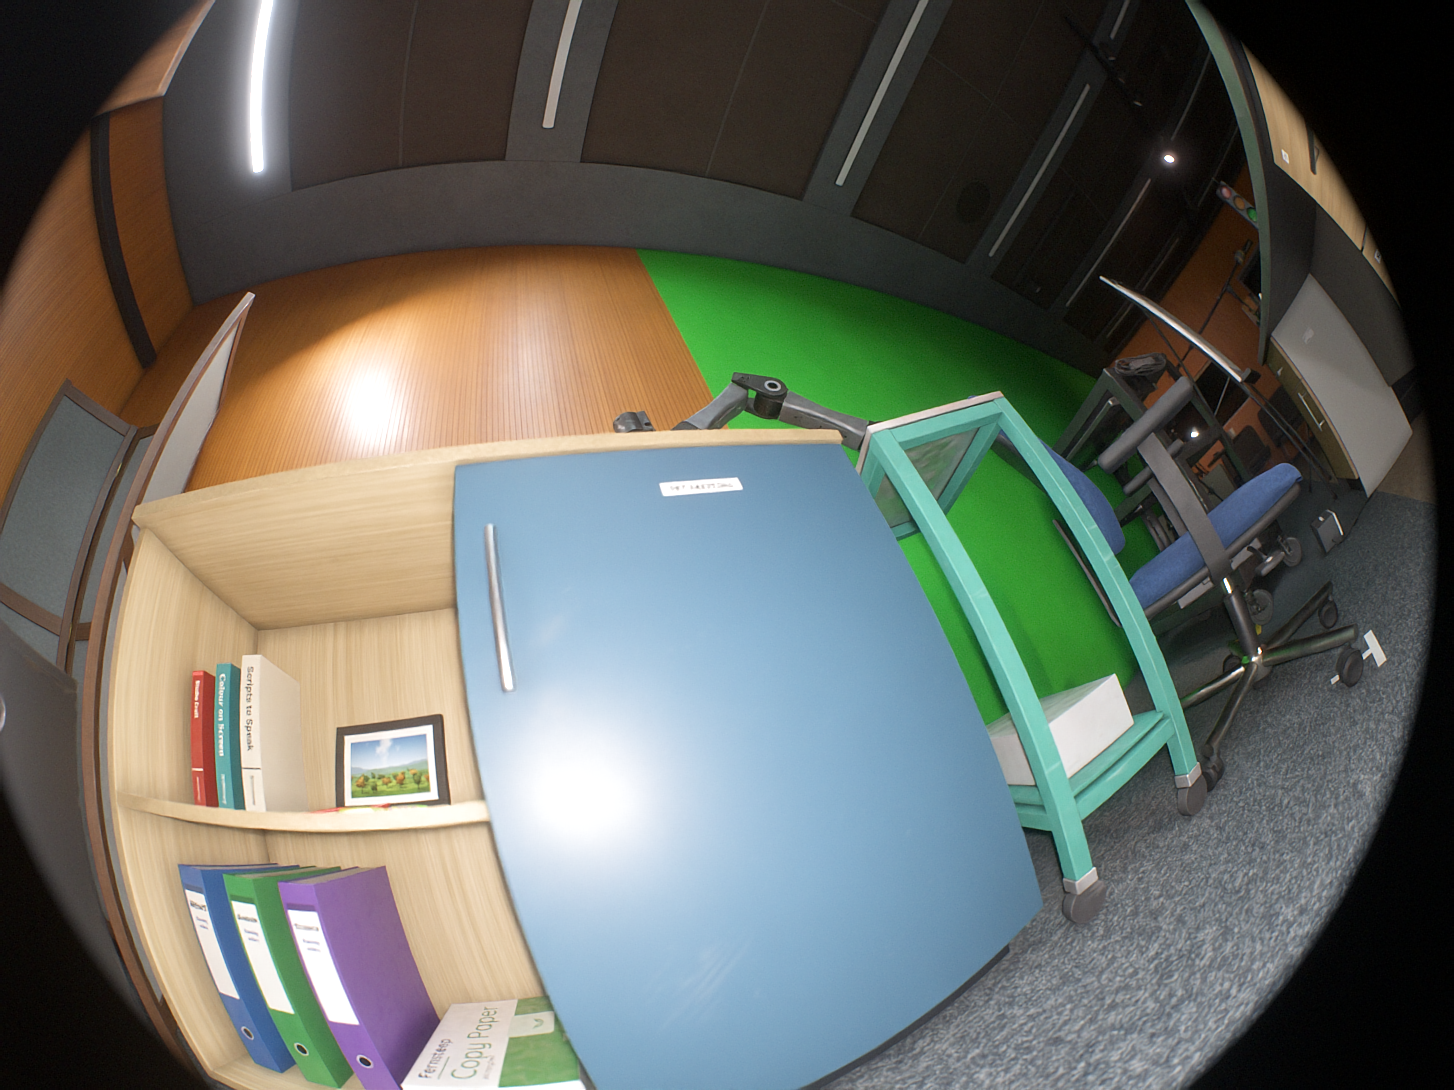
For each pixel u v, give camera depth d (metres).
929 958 0.301
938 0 0.796
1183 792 0.340
